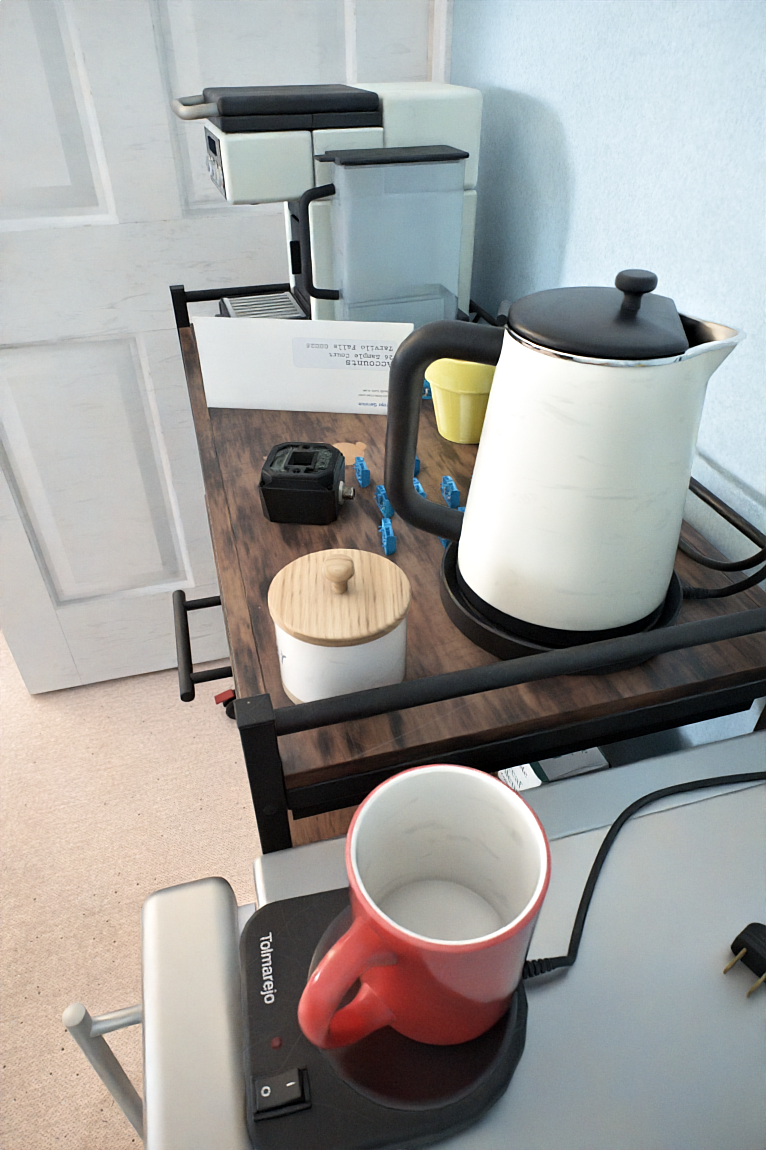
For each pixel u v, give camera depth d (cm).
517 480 44.8
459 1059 31.1
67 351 122.4
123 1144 98.0
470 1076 30.6
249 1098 30.1
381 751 44.2
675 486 44.5
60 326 118.6
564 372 40.1
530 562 46.5
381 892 35.2
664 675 49.3
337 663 42.8
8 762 149.0
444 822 33.8
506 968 27.7
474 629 50.9
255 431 79.1
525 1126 30.8
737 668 49.8
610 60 69.9
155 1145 30.8
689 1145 30.2
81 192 109.0
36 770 147.3
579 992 35.0
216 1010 34.8
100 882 128.0
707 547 61.3
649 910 38.2
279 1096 29.7
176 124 107.6
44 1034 108.8
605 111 72.0
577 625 47.9
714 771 45.3
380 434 78.4
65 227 110.6
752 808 43.2
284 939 35.2
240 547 61.6
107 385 126.6
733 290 59.5
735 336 41.5
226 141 79.0
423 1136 29.3
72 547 143.5
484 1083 30.4
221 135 79.1
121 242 113.8
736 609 54.8
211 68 104.1
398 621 43.0
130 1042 107.9
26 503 136.4
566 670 44.1
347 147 82.9
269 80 106.8
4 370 120.9
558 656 44.0
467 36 98.7
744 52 54.4
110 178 108.4
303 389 81.4
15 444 129.1
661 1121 30.9
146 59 101.2
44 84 100.1
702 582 57.4
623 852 40.9
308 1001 26.1
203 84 104.9
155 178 110.0
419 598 56.0
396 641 44.2
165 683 166.6
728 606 55.1
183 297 104.1
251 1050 31.4
